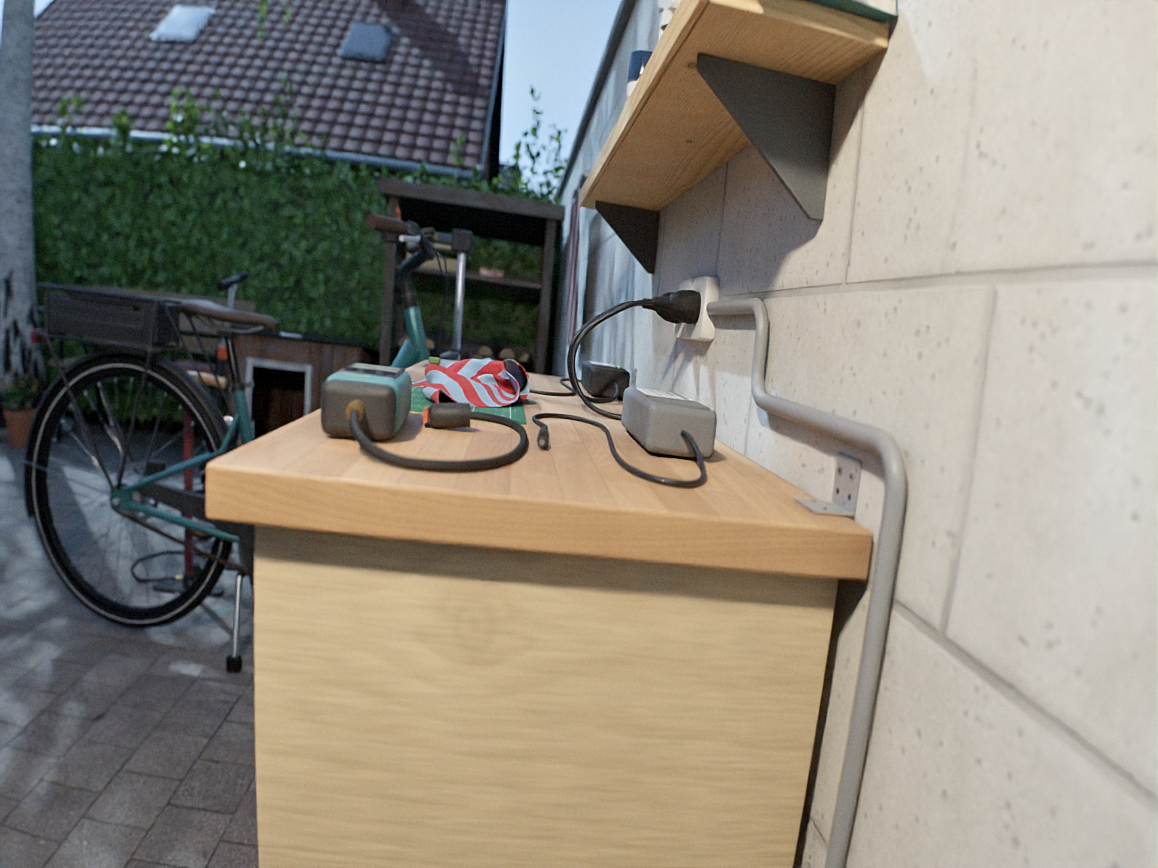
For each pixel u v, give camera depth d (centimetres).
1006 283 38.2
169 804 132.0
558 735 51.4
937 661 42.2
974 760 37.6
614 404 115.2
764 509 53.0
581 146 359.3
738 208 89.8
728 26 54.3
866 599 51.7
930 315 45.9
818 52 56.1
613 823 53.0
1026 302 36.4
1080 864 28.8
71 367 178.3
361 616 48.3
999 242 38.9
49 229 427.1
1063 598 32.2
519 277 455.5
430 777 50.6
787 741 54.0
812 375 64.2
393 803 50.5
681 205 122.4
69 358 393.7
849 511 55.0
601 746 52.0
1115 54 29.8
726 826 54.3
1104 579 29.6
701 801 53.7
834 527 50.2
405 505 45.7
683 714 52.5
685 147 91.7
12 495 284.8
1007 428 37.5
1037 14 35.6
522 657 50.2
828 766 55.1
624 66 212.2
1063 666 31.7
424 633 49.1
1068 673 31.3
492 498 46.4
